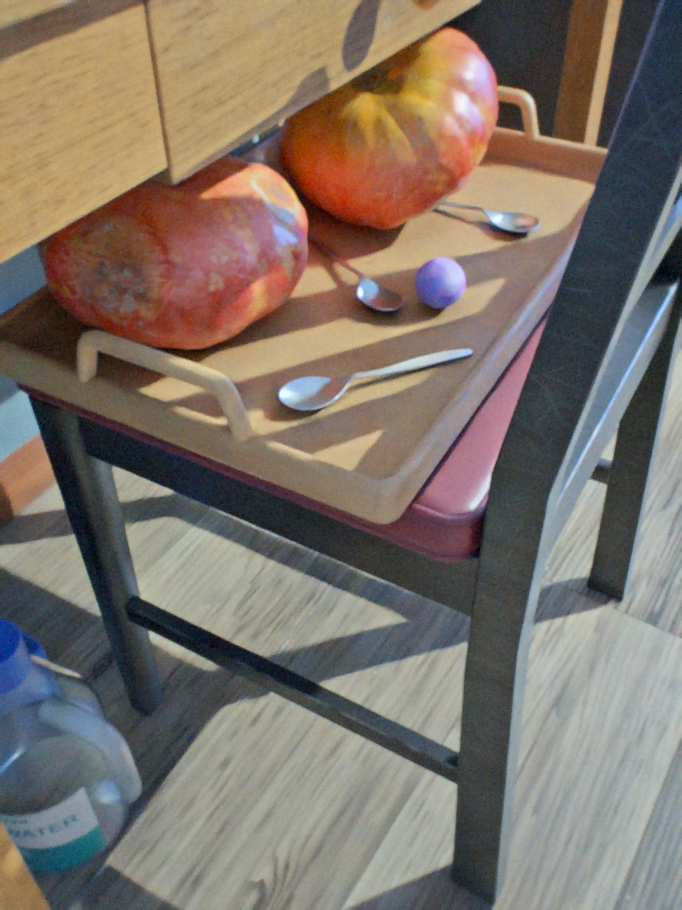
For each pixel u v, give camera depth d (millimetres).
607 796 876
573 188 798
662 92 328
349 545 602
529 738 923
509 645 567
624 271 377
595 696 958
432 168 684
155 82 437
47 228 410
